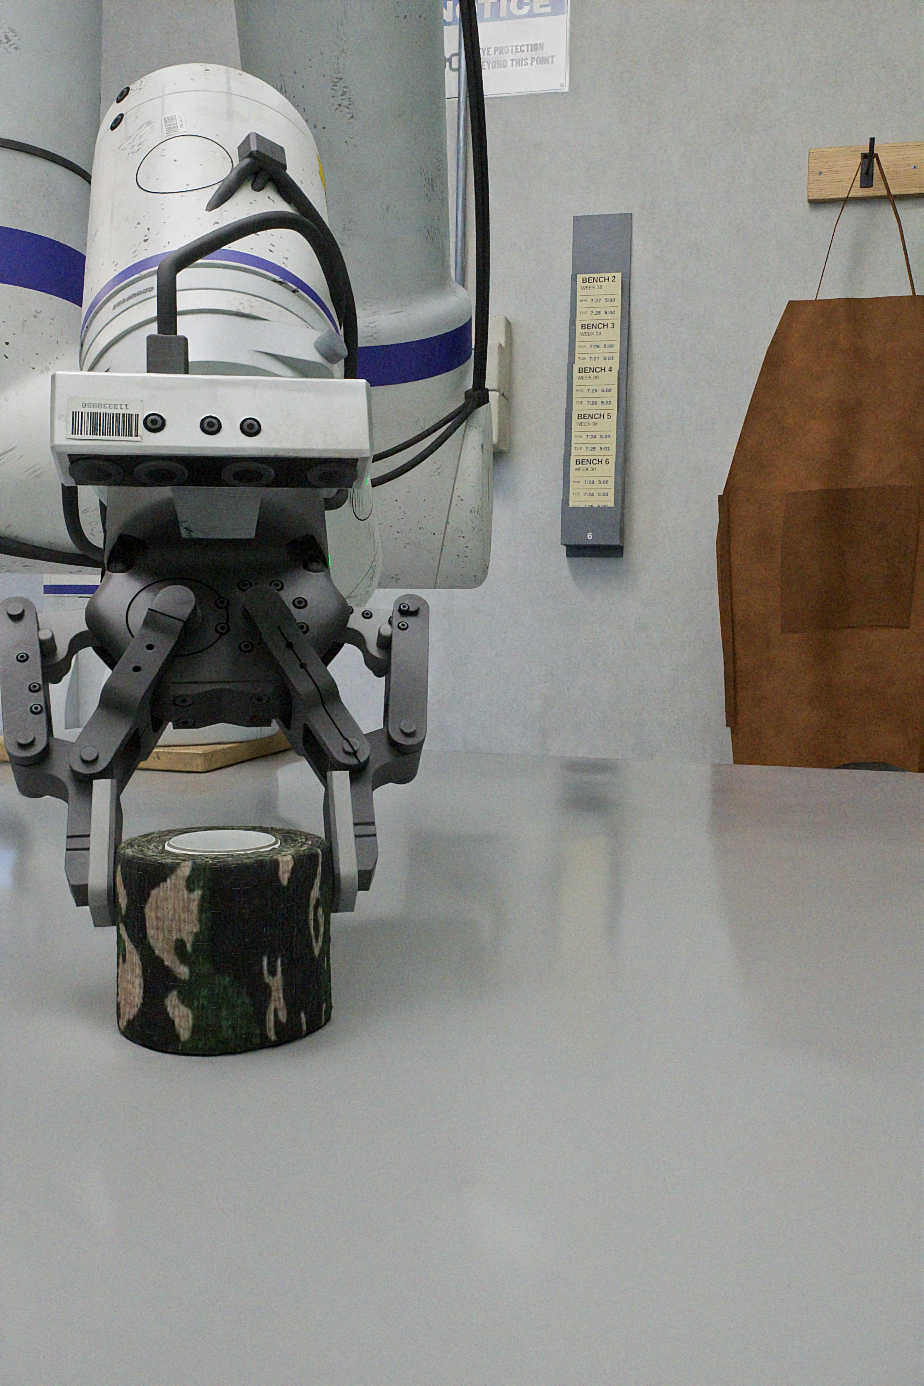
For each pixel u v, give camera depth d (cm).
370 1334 19.5
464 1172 25.2
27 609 37.6
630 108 224.5
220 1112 27.9
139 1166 25.2
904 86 213.8
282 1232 22.6
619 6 223.9
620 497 222.8
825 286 218.7
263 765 88.8
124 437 33.6
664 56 222.6
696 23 221.0
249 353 40.9
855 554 214.3
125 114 49.2
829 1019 35.0
